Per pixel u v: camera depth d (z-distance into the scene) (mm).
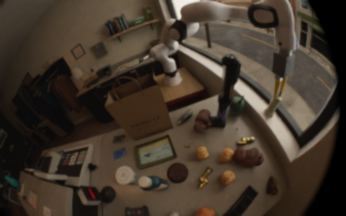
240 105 392
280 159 190
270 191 130
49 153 523
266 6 78
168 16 1102
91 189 312
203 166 356
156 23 1376
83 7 921
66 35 1137
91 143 636
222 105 355
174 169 374
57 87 1290
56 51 1246
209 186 289
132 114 419
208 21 305
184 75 1016
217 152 372
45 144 2473
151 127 499
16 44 559
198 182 317
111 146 572
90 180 433
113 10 1108
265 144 281
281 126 229
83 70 1666
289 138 174
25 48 842
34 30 742
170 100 826
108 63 1703
